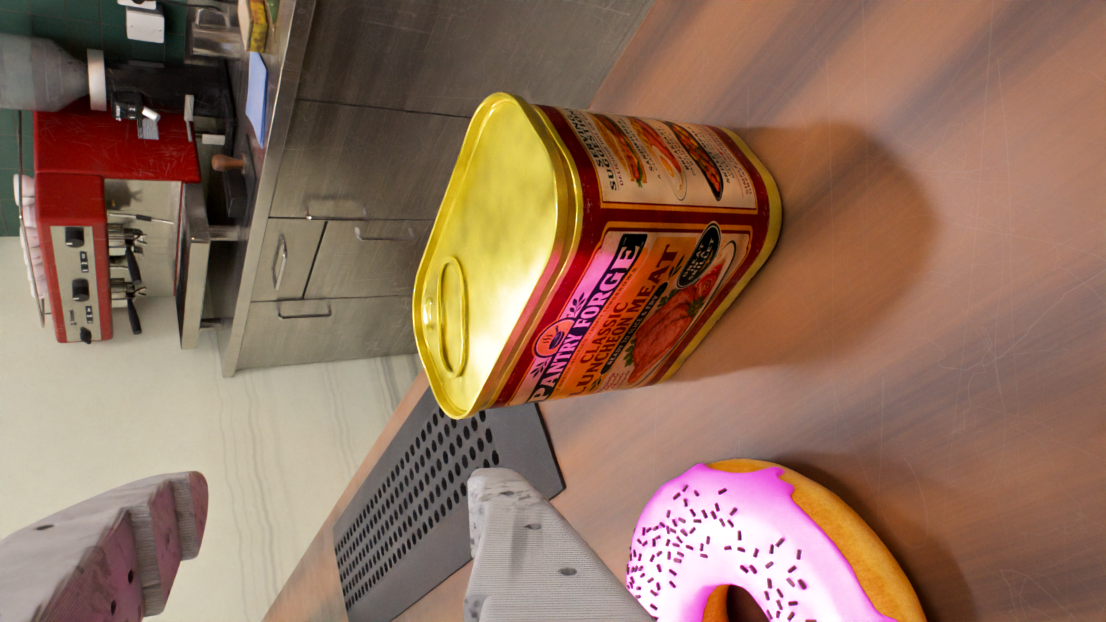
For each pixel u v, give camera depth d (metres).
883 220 0.187
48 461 2.138
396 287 2.389
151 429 2.311
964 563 0.174
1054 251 0.154
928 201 0.177
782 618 0.179
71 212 1.823
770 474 0.196
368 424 2.651
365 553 0.560
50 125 1.925
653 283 0.202
